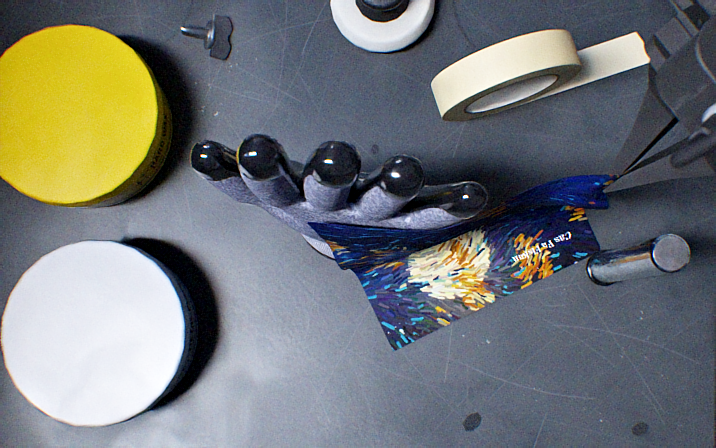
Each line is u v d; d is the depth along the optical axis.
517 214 0.576
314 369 0.586
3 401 0.590
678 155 0.239
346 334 0.588
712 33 0.276
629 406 0.579
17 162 0.551
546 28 0.602
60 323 0.542
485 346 0.584
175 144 0.602
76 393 0.538
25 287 0.544
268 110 0.602
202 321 0.591
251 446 0.583
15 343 0.541
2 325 0.543
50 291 0.544
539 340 0.584
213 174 0.430
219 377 0.587
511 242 0.587
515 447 0.578
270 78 0.604
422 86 0.601
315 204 0.406
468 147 0.596
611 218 0.589
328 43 0.605
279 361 0.587
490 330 0.585
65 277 0.544
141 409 0.536
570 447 0.577
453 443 0.580
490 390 0.582
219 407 0.586
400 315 0.587
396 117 0.599
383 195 0.374
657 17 0.600
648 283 0.585
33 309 0.543
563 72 0.540
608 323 0.584
